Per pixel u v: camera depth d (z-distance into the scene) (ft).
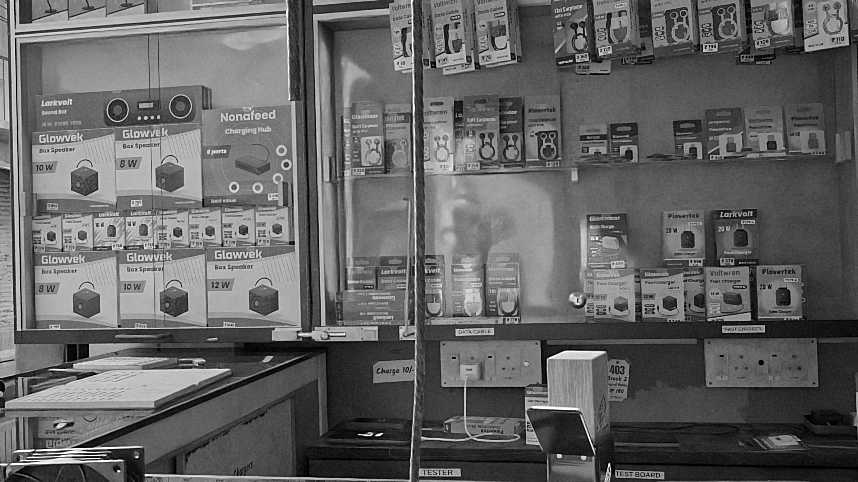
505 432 5.494
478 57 5.402
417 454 1.958
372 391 6.133
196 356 5.626
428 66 5.422
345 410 6.167
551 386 1.737
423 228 1.789
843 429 5.200
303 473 5.484
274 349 5.906
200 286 5.962
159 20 5.911
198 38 6.184
